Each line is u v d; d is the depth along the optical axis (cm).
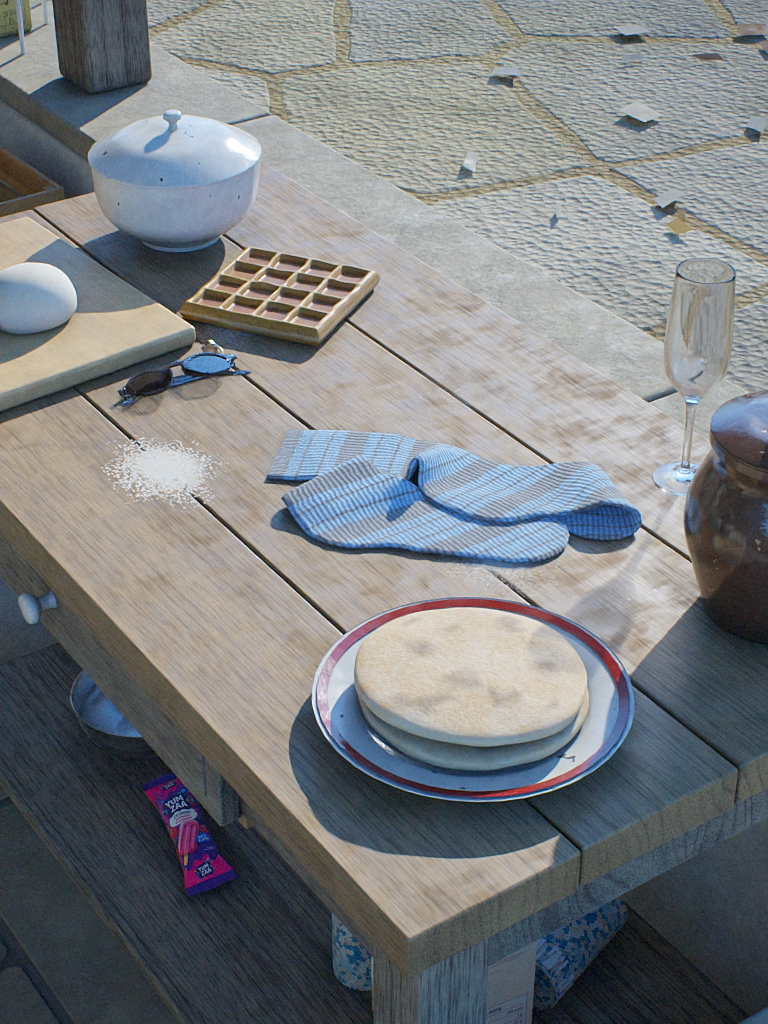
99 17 292.4
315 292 199.4
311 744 140.5
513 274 243.9
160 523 165.9
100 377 188.3
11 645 266.3
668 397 216.7
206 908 208.4
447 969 134.9
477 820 133.5
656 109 461.9
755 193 418.5
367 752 137.2
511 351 192.7
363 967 196.1
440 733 134.7
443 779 134.8
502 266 246.0
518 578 158.6
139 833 218.6
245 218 220.6
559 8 527.4
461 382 187.3
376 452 174.2
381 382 187.3
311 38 506.2
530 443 177.3
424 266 209.6
